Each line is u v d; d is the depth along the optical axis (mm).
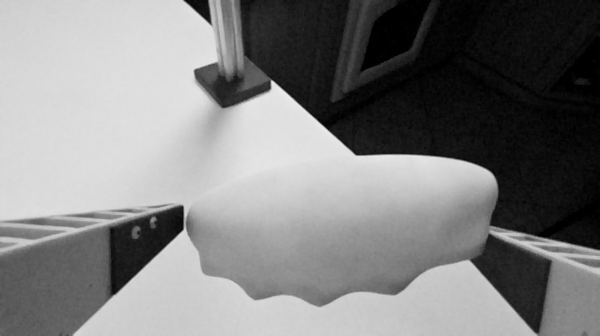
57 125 275
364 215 69
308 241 72
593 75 1669
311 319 193
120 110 292
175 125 286
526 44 1689
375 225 69
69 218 71
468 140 1650
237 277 92
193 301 194
